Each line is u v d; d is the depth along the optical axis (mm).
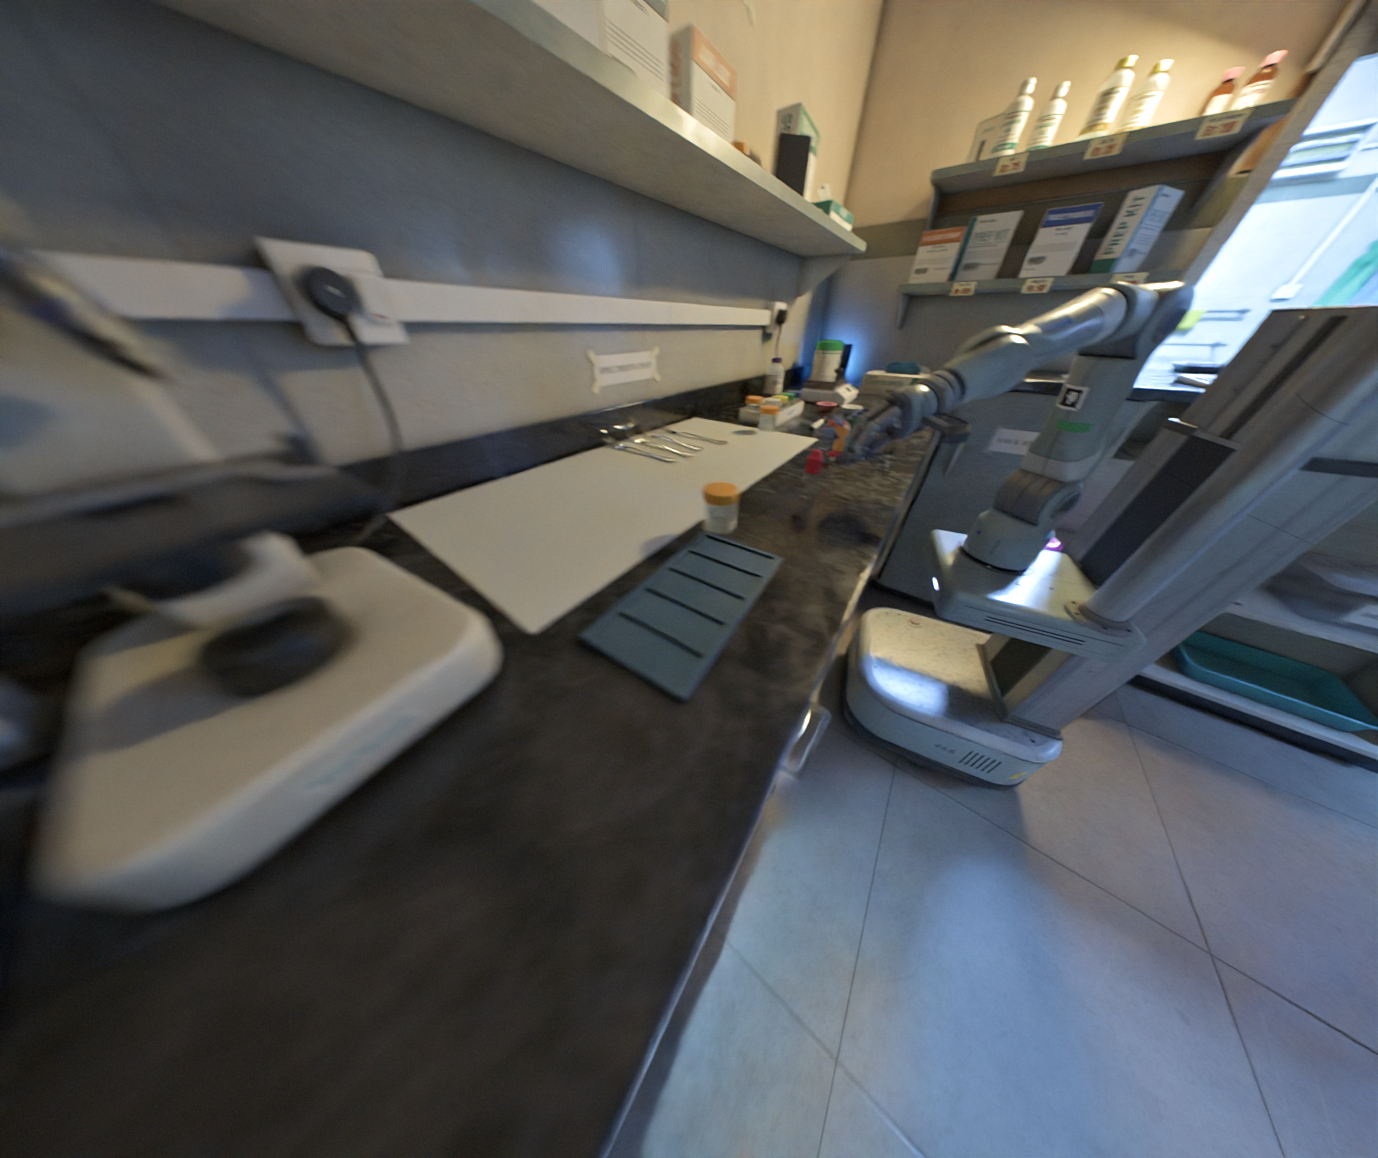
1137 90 858
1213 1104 547
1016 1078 566
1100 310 428
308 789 158
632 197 597
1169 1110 543
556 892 150
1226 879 770
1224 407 537
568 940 139
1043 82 928
